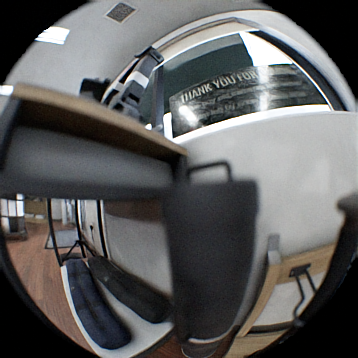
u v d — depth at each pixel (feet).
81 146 0.381
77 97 0.265
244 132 0.757
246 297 0.499
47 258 1.245
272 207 0.593
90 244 3.260
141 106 6.656
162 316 0.525
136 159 0.647
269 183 0.627
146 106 6.648
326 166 0.303
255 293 0.467
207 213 0.267
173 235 0.340
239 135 0.782
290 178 0.526
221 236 0.261
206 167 0.478
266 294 0.310
